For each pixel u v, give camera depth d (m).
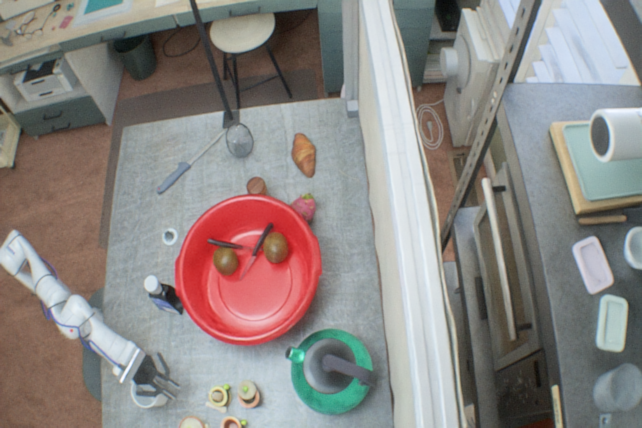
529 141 0.736
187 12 1.871
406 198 0.566
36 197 2.343
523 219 0.720
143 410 1.211
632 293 0.623
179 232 1.434
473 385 1.057
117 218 1.461
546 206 0.689
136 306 1.340
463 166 2.313
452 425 0.450
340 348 1.121
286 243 1.346
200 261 1.344
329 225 1.427
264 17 2.152
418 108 2.459
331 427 1.191
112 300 1.348
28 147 2.492
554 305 0.626
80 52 2.111
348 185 1.479
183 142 1.568
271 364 1.266
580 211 0.665
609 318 0.608
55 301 1.038
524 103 0.768
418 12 1.989
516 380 0.847
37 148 2.483
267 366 1.264
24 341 2.002
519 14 0.634
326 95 2.497
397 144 0.587
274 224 1.393
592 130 0.644
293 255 1.391
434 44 2.485
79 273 2.152
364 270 1.368
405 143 0.587
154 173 1.523
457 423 0.451
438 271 0.520
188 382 1.247
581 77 1.133
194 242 1.297
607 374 0.578
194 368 1.264
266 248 1.328
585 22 1.106
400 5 1.950
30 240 2.234
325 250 1.396
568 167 0.689
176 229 1.438
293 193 1.474
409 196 0.567
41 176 2.399
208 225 1.323
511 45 0.691
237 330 1.303
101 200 2.315
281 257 1.332
